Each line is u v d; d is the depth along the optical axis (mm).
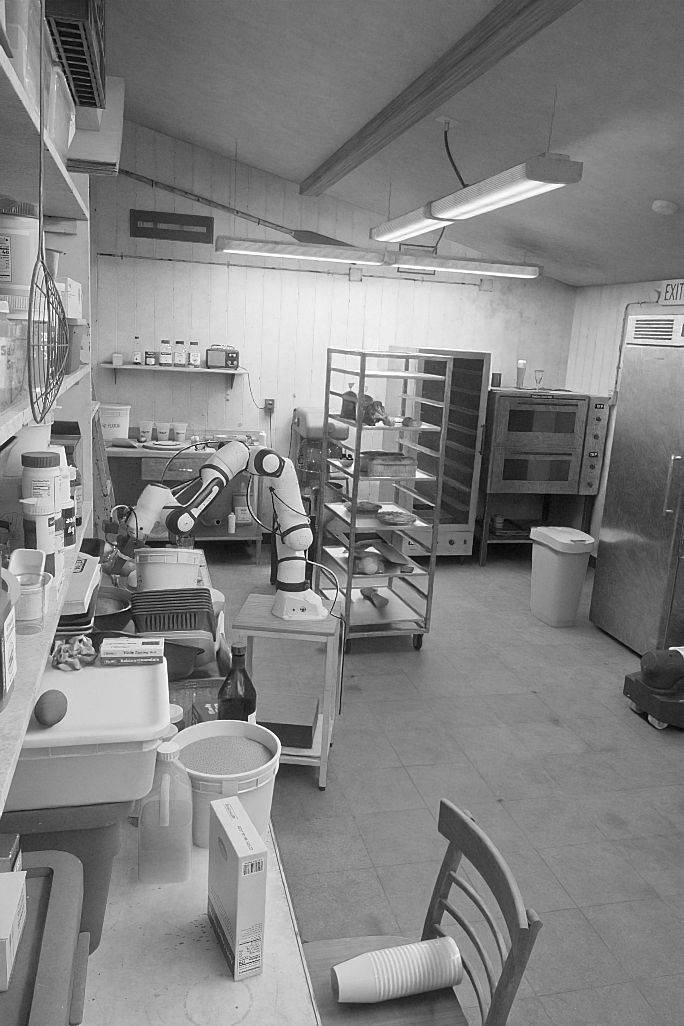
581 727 3820
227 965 1265
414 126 4100
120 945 1293
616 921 2534
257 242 5428
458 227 6003
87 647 1292
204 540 6619
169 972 1245
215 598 2596
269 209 6142
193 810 1529
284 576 3110
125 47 4218
